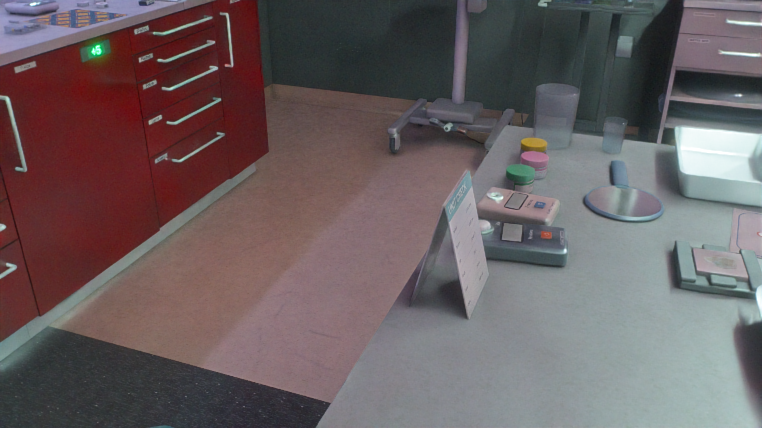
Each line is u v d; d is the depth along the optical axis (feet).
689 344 2.534
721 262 2.921
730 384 2.341
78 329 7.352
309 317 7.560
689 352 2.493
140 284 8.133
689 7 9.585
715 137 4.130
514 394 2.293
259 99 10.381
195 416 6.212
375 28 12.984
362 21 13.015
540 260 3.006
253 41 9.947
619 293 2.831
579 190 3.712
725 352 2.493
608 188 3.675
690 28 9.689
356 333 7.308
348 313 7.630
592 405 2.248
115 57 7.369
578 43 10.737
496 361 2.444
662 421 2.186
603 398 2.278
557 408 2.236
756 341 2.551
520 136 4.433
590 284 2.890
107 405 6.333
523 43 12.133
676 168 3.982
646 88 11.728
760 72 9.615
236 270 8.418
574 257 3.086
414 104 12.520
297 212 9.805
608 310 2.723
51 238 6.939
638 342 2.543
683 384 2.340
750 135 4.065
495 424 2.171
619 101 11.977
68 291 7.285
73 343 7.140
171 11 8.053
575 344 2.531
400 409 2.229
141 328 7.372
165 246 8.932
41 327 7.319
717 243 3.203
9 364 6.840
